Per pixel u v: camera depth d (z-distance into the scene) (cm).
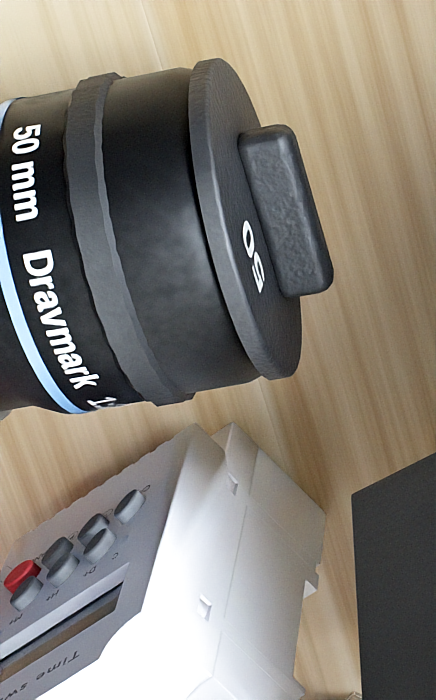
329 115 37.9
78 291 31.5
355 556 12.5
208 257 31.3
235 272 31.2
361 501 12.8
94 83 33.3
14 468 41.7
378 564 12.3
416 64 37.4
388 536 12.4
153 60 37.6
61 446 41.4
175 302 31.5
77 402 33.4
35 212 31.5
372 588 12.2
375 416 40.8
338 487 41.6
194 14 37.2
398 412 40.7
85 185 31.4
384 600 12.0
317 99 37.8
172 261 31.2
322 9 37.0
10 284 31.5
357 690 43.8
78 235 31.2
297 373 40.4
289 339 34.4
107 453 41.5
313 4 37.0
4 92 38.0
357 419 40.8
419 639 11.6
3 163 32.0
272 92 37.8
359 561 12.4
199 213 31.2
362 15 37.0
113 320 31.6
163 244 31.2
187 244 31.2
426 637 11.6
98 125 32.0
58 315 31.7
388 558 12.2
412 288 39.5
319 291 34.4
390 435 41.0
